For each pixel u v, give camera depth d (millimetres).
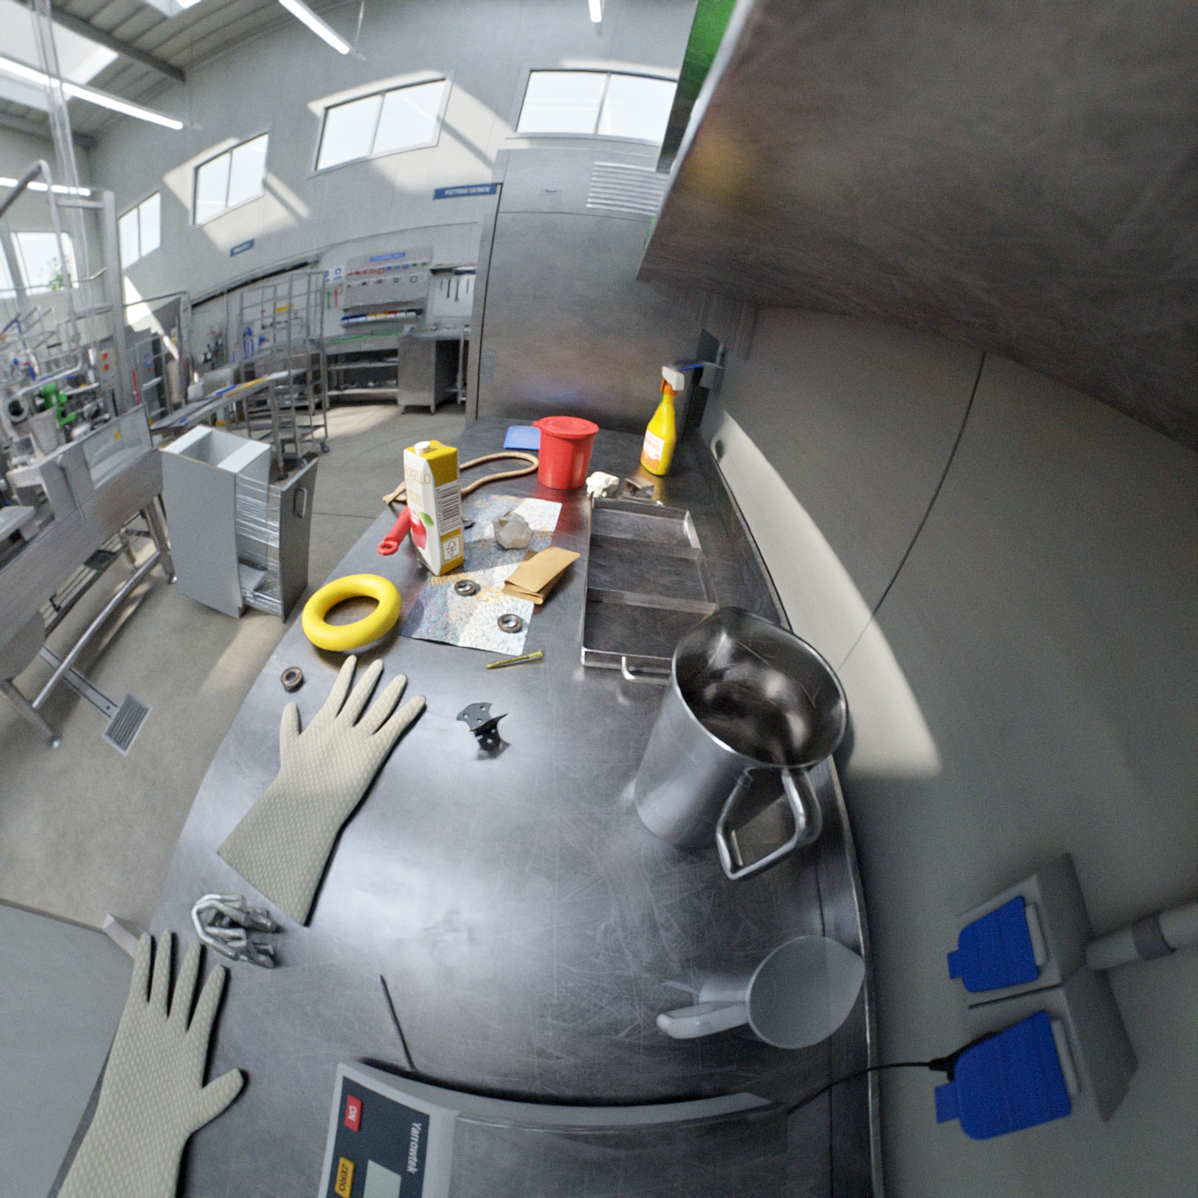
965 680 272
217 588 1433
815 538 592
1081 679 143
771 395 790
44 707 669
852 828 381
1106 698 117
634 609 636
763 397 836
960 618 289
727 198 155
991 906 128
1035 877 105
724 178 125
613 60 1588
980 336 190
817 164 79
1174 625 68
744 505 922
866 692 422
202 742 1060
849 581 490
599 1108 146
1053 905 86
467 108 2005
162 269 2279
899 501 392
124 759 815
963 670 276
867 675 426
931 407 323
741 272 419
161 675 1183
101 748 773
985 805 210
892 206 85
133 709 994
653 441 1020
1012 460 219
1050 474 176
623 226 941
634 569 715
